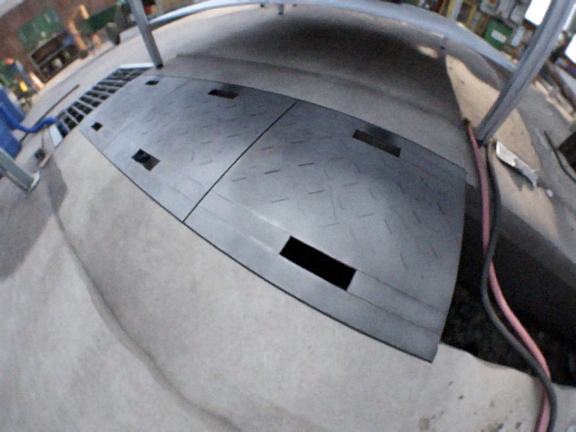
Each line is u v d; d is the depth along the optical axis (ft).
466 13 5.140
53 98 3.304
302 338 0.748
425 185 1.116
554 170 1.233
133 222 1.035
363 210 1.040
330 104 1.522
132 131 1.513
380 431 0.512
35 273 0.808
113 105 1.903
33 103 4.543
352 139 1.312
